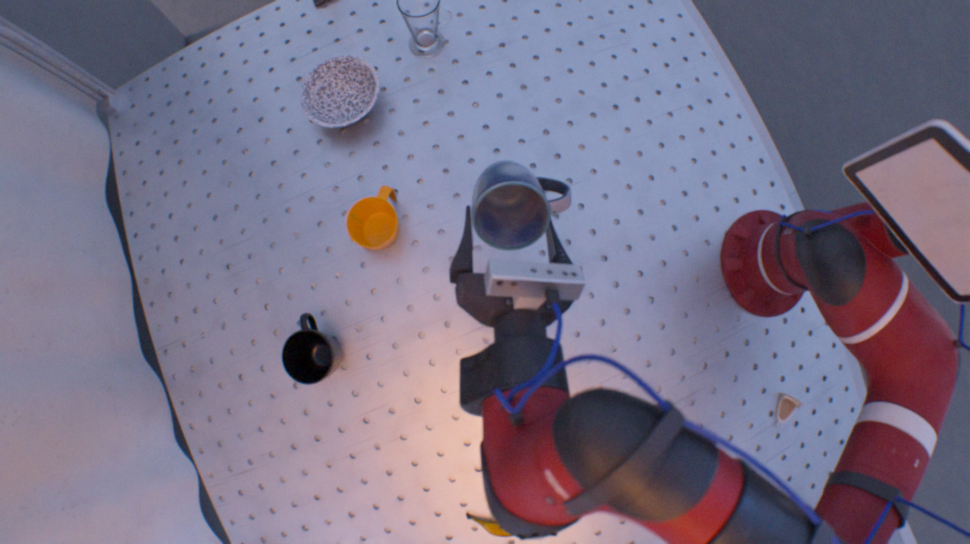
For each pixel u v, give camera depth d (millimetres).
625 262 905
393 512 852
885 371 539
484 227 617
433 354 887
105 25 1204
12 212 622
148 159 937
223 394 878
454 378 882
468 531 847
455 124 938
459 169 927
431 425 883
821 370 876
